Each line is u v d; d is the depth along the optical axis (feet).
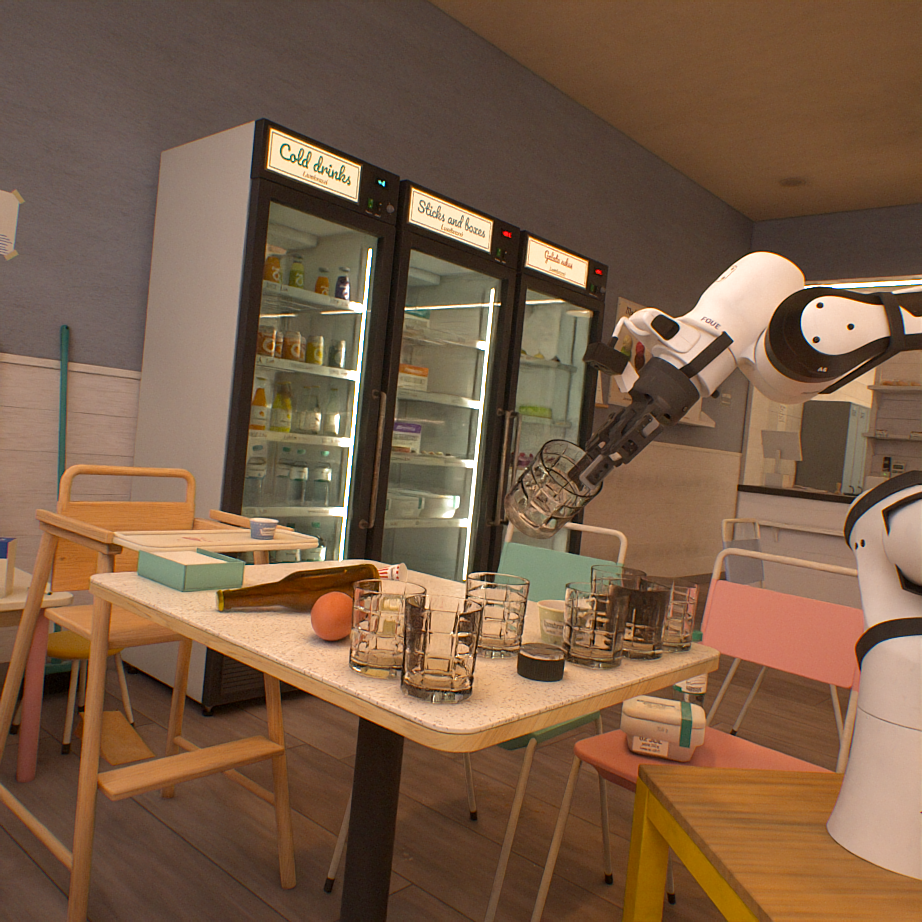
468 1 13.242
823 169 18.958
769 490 15.893
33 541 9.489
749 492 16.237
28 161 9.109
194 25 10.413
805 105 15.773
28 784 7.016
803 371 2.774
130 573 4.348
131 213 10.024
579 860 6.642
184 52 10.346
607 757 4.844
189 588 4.036
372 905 3.975
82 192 9.570
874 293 2.778
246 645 3.189
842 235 21.783
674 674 3.500
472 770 8.254
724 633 5.756
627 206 18.403
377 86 12.726
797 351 2.751
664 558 21.185
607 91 16.011
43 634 7.054
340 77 12.184
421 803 7.395
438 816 7.173
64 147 9.378
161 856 6.086
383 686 2.830
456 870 6.300
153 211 10.228
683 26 13.357
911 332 2.743
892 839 2.657
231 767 5.415
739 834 2.796
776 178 19.836
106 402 9.980
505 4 13.222
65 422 9.428
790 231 22.718
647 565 20.539
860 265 21.442
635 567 20.092
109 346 9.967
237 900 5.624
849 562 14.925
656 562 20.879
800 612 5.428
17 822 6.370
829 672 5.199
